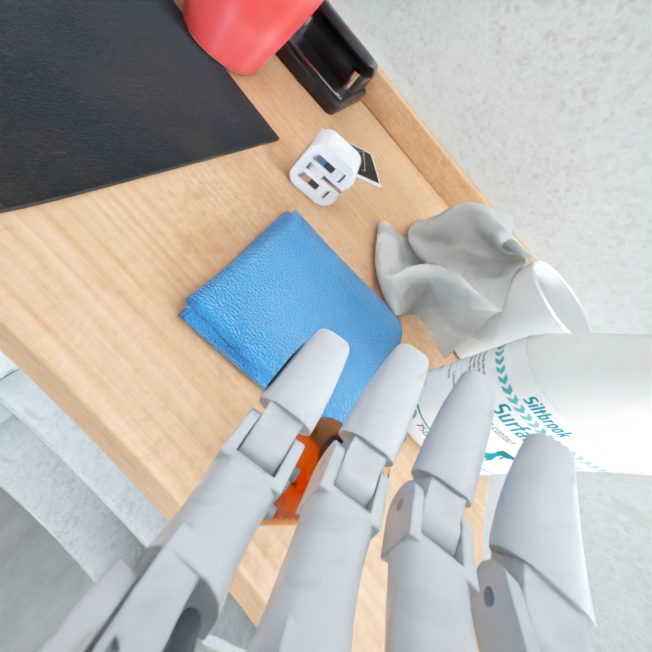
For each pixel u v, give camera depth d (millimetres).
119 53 284
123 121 258
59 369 176
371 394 94
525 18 420
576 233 488
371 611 211
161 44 318
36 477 643
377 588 218
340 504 74
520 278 330
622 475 631
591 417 208
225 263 258
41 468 650
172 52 321
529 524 85
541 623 78
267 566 189
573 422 213
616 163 440
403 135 513
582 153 447
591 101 425
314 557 65
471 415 97
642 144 426
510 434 238
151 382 196
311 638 56
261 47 341
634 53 403
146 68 294
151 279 221
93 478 431
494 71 448
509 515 88
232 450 73
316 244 300
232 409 214
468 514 285
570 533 86
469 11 436
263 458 77
